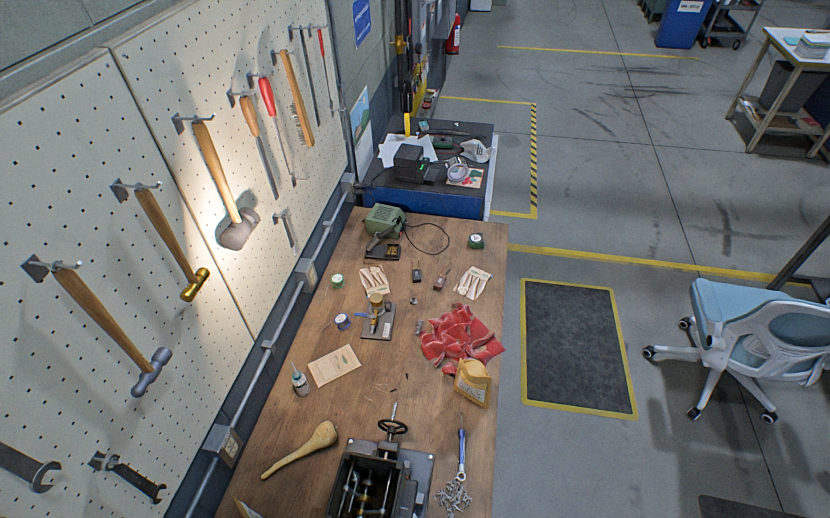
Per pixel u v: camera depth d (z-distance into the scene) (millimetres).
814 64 3383
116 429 797
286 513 1204
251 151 1131
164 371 906
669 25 5586
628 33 6181
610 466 2122
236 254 1121
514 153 4060
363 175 2245
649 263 3063
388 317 1653
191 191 919
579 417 2295
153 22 767
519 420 2287
